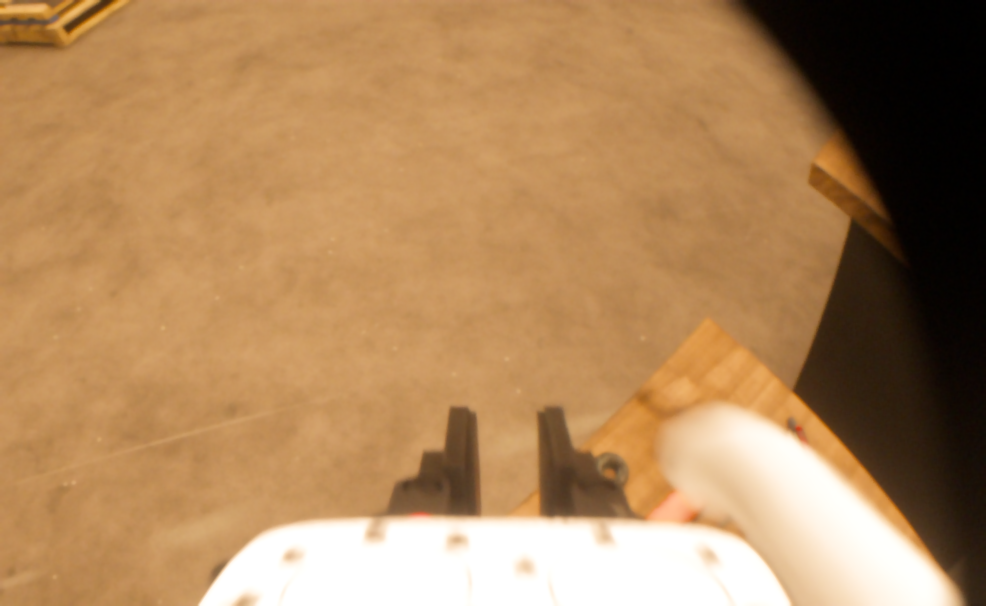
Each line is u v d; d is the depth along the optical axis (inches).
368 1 92.71
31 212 97.53
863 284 26.79
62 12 118.44
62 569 71.94
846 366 32.85
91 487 74.30
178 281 80.85
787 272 50.62
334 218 75.96
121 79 105.51
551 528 4.44
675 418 23.90
